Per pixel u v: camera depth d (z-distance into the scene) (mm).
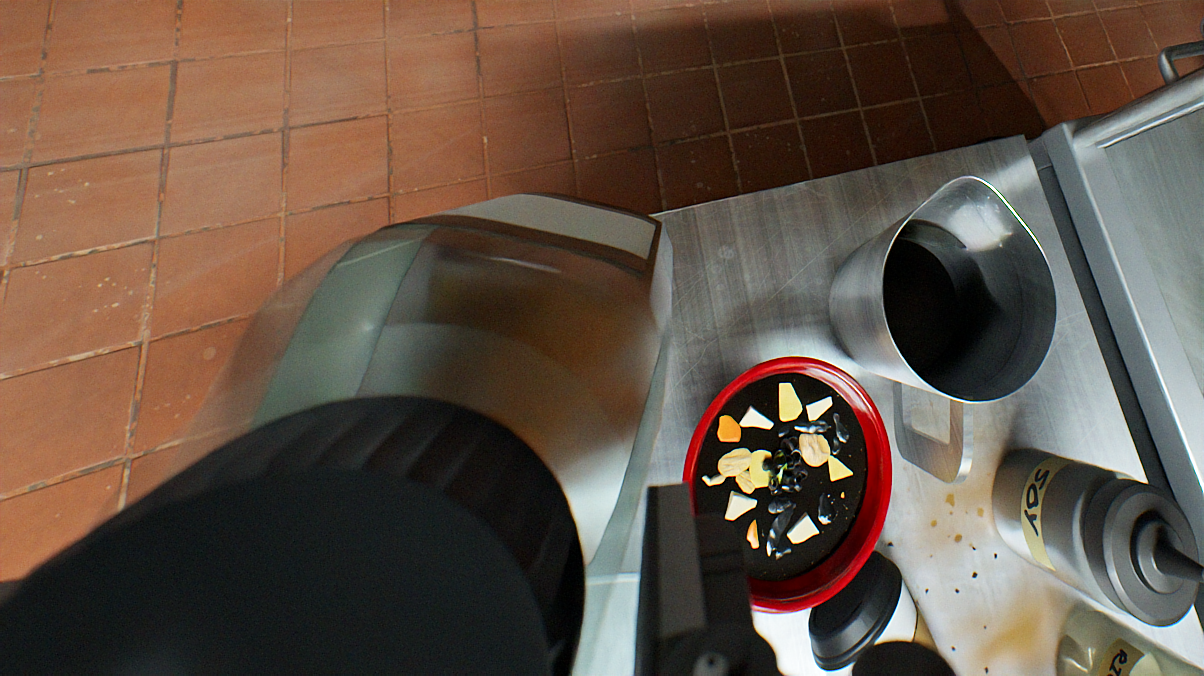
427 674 74
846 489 421
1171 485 546
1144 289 570
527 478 90
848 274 469
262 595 72
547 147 1323
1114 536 378
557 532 91
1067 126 614
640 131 1389
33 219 1075
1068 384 538
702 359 470
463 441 88
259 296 1107
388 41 1318
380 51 1305
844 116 1536
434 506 76
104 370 1029
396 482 76
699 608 80
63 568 69
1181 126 530
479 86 1334
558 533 91
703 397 461
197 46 1224
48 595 68
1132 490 392
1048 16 1830
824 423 432
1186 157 529
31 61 1153
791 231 523
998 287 468
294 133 1210
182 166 1148
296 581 73
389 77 1293
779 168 1443
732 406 421
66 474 981
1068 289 572
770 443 419
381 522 75
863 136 1530
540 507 89
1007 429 511
